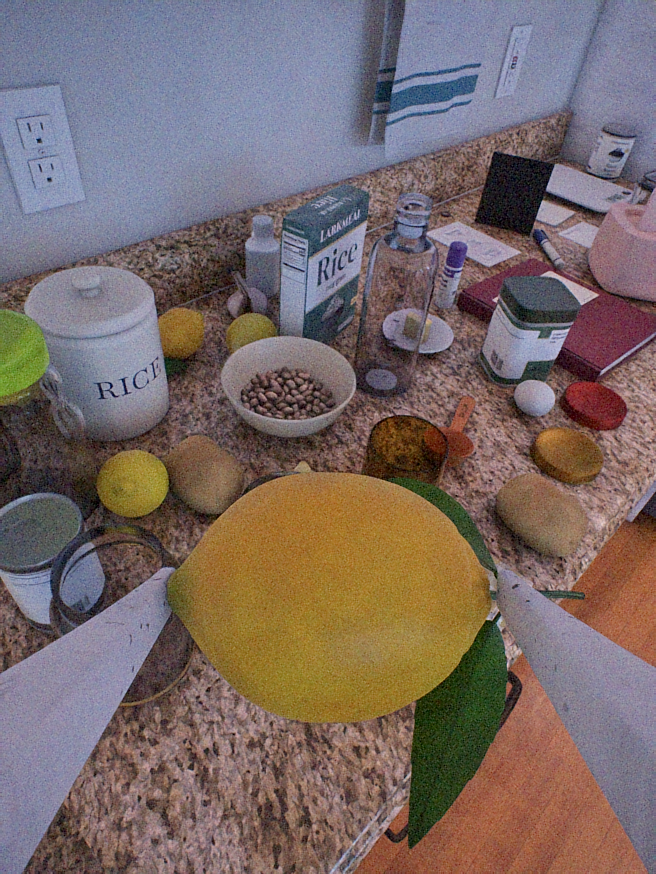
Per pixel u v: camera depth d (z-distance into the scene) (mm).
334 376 663
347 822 384
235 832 375
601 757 86
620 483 631
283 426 574
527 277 710
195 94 681
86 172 640
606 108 1313
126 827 372
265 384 645
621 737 80
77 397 564
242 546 121
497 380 736
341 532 118
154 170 697
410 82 828
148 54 619
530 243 1056
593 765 88
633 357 812
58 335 512
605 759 85
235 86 713
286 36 726
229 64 692
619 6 1211
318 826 381
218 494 528
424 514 130
